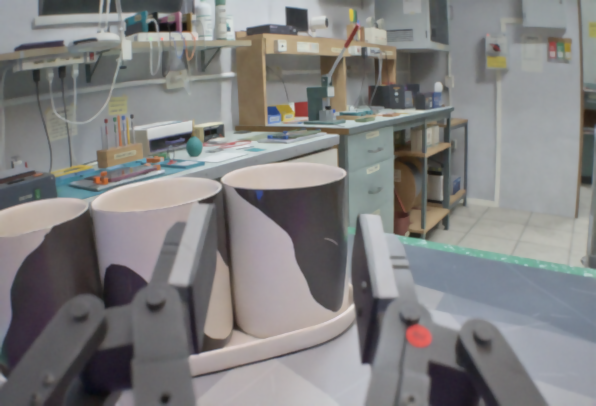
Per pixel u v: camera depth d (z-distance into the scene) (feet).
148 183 1.430
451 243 9.900
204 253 0.420
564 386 1.000
